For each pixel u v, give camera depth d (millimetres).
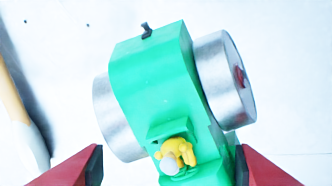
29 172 416
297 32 366
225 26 370
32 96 412
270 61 378
